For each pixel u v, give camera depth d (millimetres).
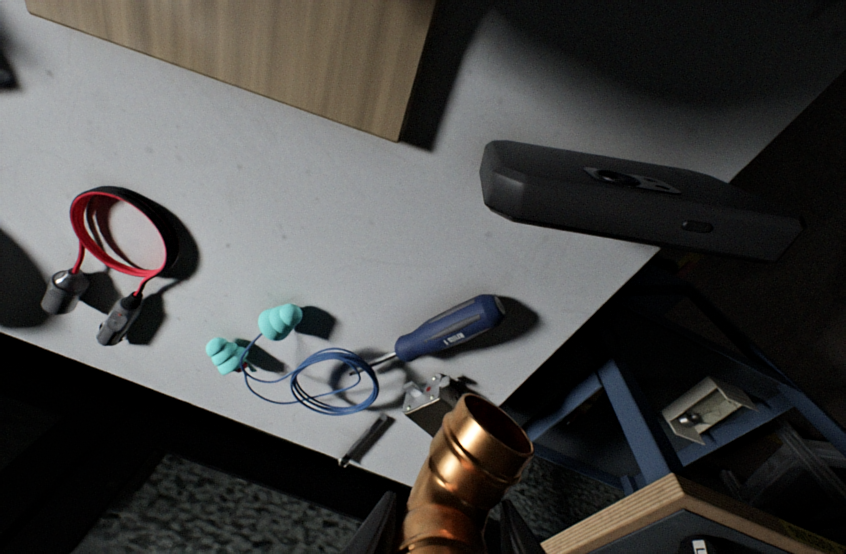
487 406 109
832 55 174
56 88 230
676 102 192
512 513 89
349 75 192
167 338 349
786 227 137
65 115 239
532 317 280
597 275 254
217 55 195
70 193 272
